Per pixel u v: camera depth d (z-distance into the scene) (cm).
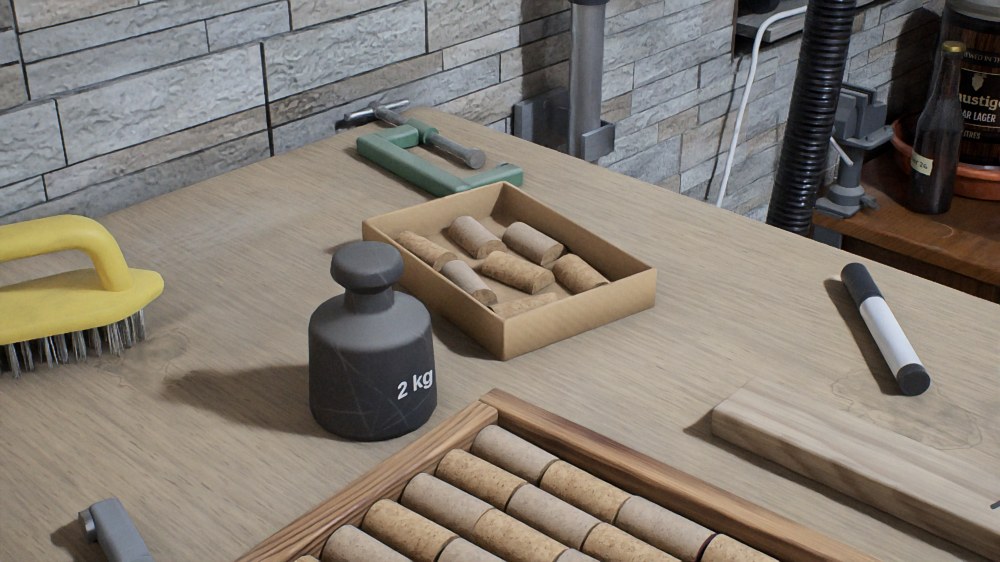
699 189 159.1
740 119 155.1
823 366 75.1
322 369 67.2
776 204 113.3
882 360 75.7
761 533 58.3
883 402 71.7
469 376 74.0
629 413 70.7
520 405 67.1
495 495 61.7
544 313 75.8
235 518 62.5
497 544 58.5
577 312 77.4
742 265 86.6
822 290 83.4
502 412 66.8
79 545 60.6
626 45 137.4
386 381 66.7
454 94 119.8
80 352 74.7
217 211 94.1
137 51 93.4
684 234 90.8
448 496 60.9
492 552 58.7
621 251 82.4
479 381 73.6
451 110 120.2
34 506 63.3
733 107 158.2
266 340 77.6
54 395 72.1
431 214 89.4
